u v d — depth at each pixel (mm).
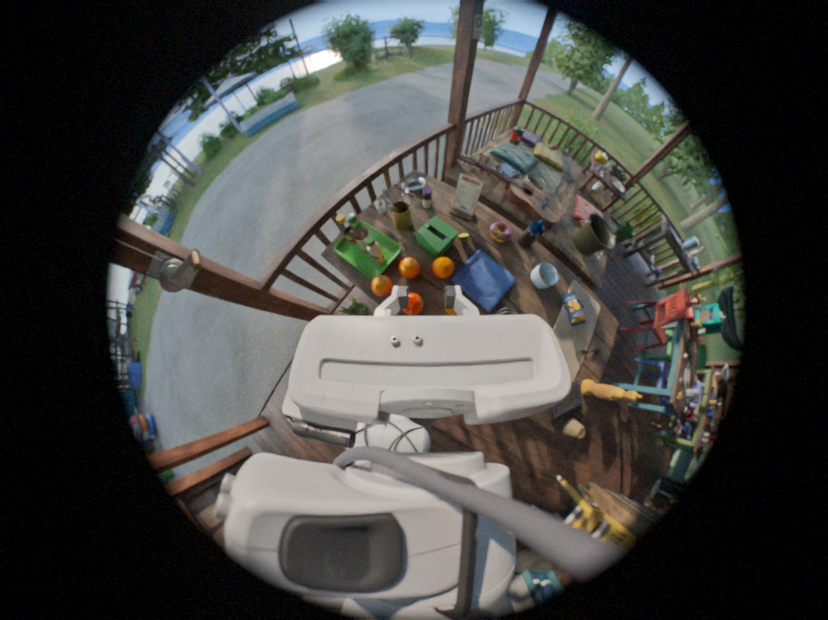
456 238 707
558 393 75
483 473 57
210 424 1001
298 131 2203
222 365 1202
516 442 1144
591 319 633
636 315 1409
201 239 1609
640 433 1038
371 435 363
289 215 1618
